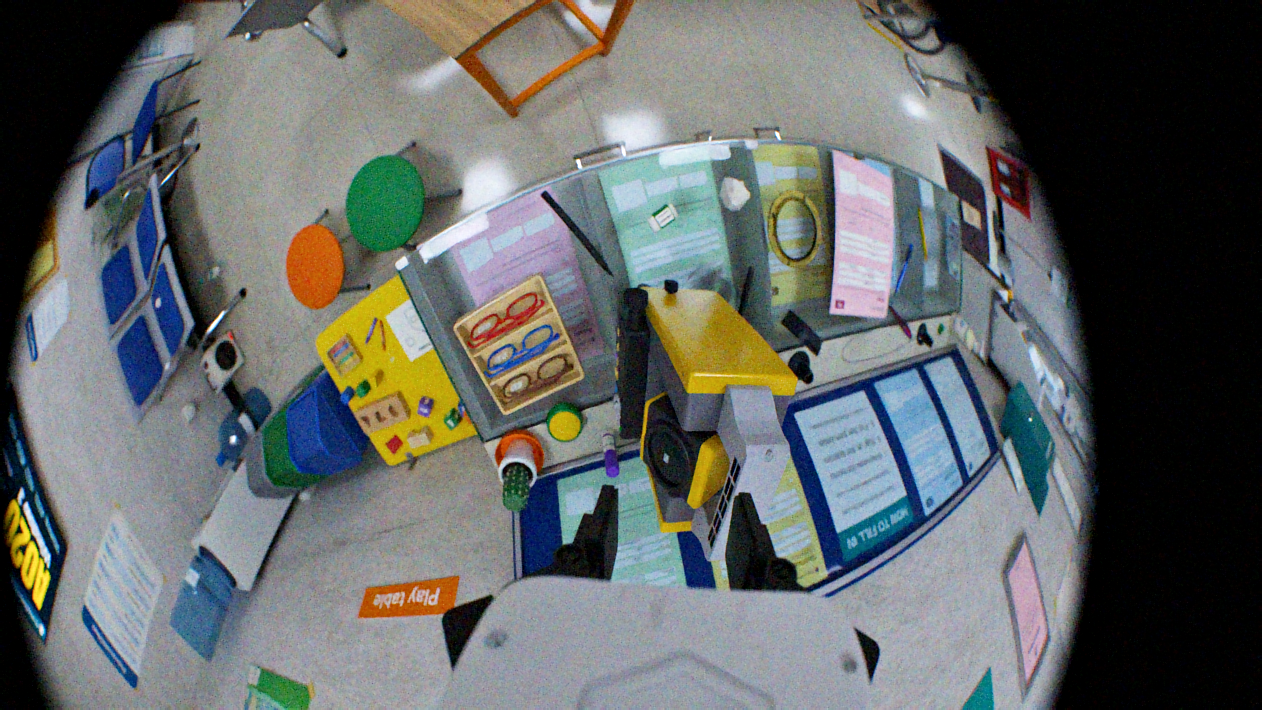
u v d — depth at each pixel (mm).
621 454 665
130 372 601
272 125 686
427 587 777
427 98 817
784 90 632
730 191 360
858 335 478
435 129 905
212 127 466
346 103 754
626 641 66
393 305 860
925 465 381
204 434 1267
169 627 740
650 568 559
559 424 626
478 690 60
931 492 356
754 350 280
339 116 785
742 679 52
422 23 250
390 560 895
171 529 928
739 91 713
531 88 744
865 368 518
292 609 910
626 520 611
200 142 475
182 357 1074
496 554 775
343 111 775
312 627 820
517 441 662
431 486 1056
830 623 55
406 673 632
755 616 64
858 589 391
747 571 105
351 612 809
